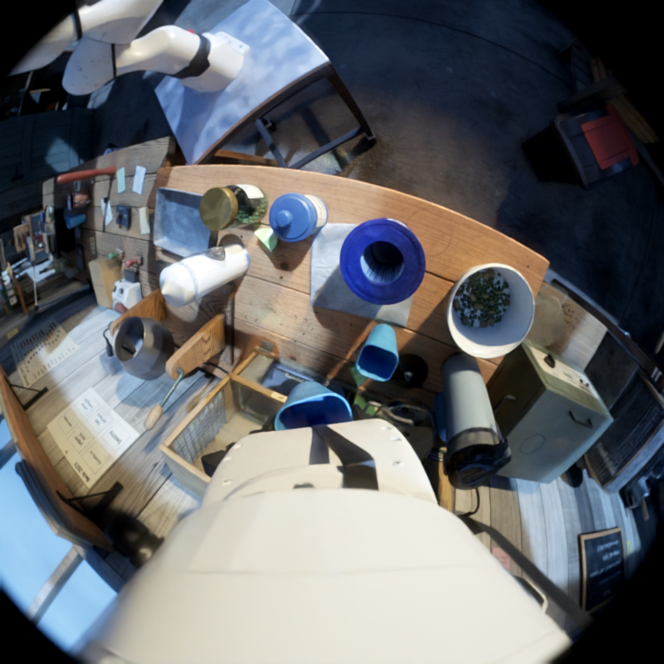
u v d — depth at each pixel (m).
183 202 0.488
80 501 0.305
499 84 0.525
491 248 0.334
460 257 0.364
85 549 0.234
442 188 0.945
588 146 0.269
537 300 0.506
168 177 0.471
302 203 0.338
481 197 0.887
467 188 0.896
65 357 0.616
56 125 0.857
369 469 0.060
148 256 0.711
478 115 0.681
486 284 0.360
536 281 0.320
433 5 0.335
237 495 0.060
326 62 0.302
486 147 0.753
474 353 0.358
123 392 0.605
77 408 0.493
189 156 0.494
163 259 0.596
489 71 0.503
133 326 0.503
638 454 0.209
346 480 0.059
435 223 0.355
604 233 0.602
